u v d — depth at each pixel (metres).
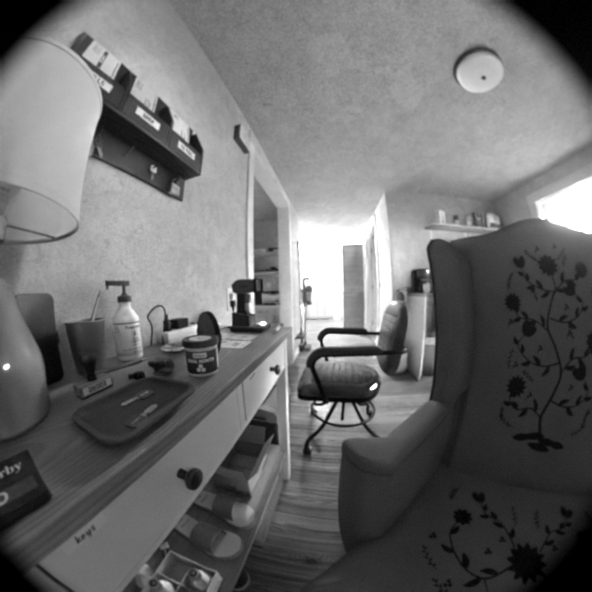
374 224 2.829
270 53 0.559
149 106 0.357
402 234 2.136
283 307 2.497
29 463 0.051
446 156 1.226
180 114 0.511
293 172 1.825
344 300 4.390
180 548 0.284
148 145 0.379
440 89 0.605
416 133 1.060
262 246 3.309
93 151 0.261
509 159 0.918
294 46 0.518
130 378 0.261
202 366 0.301
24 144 0.051
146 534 0.104
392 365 0.879
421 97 0.717
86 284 0.318
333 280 6.625
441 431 0.353
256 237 3.322
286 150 1.459
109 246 0.371
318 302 6.801
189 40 0.383
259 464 0.538
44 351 0.184
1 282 0.089
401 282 2.185
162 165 0.486
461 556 0.114
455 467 0.332
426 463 0.305
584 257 0.182
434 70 0.494
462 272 0.371
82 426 0.117
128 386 0.216
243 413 0.381
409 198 2.069
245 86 0.773
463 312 0.367
